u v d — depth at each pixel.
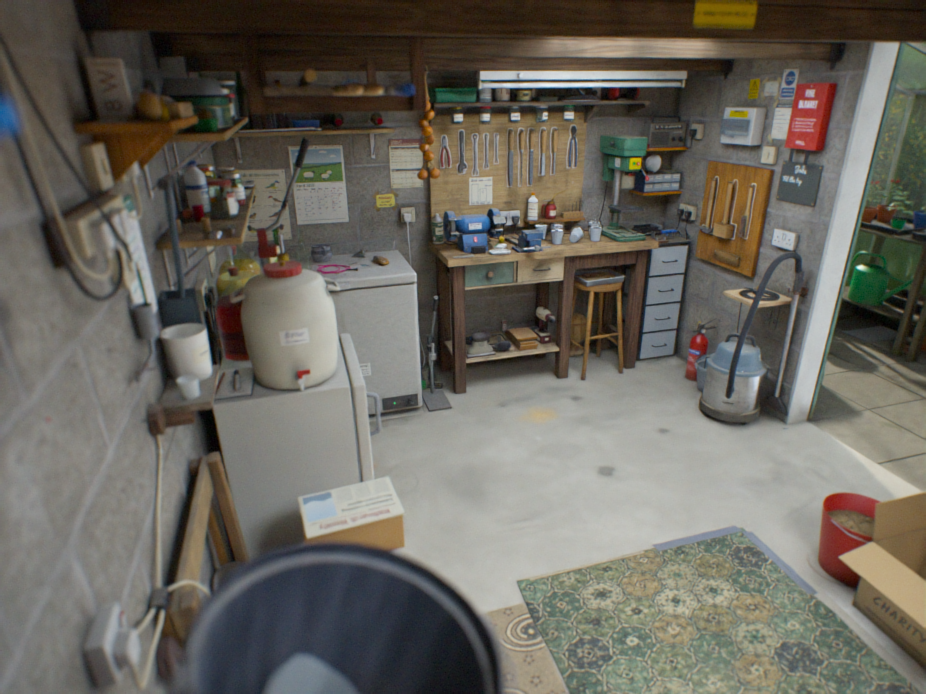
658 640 2.035
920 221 4.241
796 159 3.067
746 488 2.820
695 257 3.942
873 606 2.087
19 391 0.791
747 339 3.573
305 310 1.863
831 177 2.881
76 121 1.149
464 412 3.522
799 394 3.291
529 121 3.631
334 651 0.746
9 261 0.811
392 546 1.822
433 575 0.725
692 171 3.863
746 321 2.975
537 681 1.898
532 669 1.938
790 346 3.257
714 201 3.653
